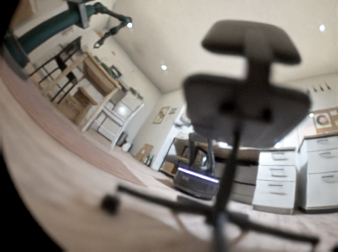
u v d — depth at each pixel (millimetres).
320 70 1714
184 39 2571
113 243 70
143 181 679
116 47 3267
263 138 411
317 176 612
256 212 660
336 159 560
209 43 376
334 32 1040
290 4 1201
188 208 214
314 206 439
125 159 1239
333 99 1295
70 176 165
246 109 281
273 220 419
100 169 390
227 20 515
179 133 2669
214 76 305
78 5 460
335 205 311
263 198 770
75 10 484
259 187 878
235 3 1608
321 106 1425
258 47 251
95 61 991
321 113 1352
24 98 172
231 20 509
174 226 232
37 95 365
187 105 418
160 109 3787
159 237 149
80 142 509
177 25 2330
